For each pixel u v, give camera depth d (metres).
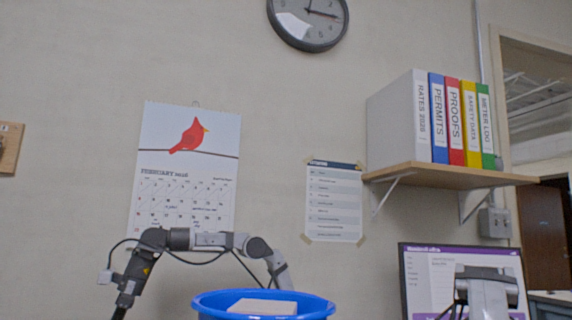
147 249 0.765
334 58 1.288
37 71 0.967
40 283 0.876
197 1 1.159
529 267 5.635
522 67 1.863
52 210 0.915
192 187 1.027
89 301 0.901
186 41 1.120
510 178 1.067
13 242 0.875
